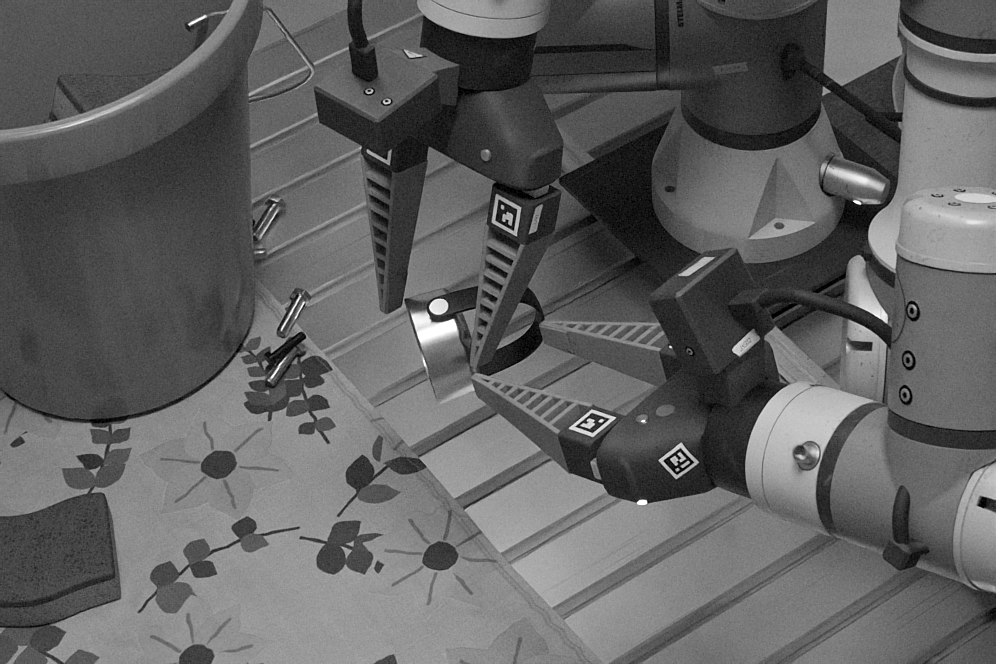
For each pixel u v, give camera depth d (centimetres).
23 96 140.0
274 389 137.2
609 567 126.2
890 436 89.5
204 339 134.2
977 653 120.4
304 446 133.8
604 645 122.5
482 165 103.8
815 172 136.3
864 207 141.4
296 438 134.3
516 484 130.9
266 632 124.4
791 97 131.3
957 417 86.7
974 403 86.4
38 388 133.8
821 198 137.3
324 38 160.8
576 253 143.8
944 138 102.4
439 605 125.0
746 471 95.5
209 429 135.2
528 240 104.8
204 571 127.7
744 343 95.5
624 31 127.9
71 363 130.7
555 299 141.3
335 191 149.4
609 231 145.1
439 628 123.9
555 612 124.2
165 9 135.7
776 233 137.2
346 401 136.1
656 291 95.4
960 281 85.2
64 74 140.1
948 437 87.1
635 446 98.2
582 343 109.7
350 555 127.9
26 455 134.7
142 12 136.7
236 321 136.9
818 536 126.9
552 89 131.4
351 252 145.2
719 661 121.3
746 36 127.3
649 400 100.4
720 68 129.1
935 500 87.9
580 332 109.4
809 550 127.2
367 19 162.0
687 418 98.4
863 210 141.2
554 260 143.5
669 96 154.0
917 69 101.9
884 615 122.6
